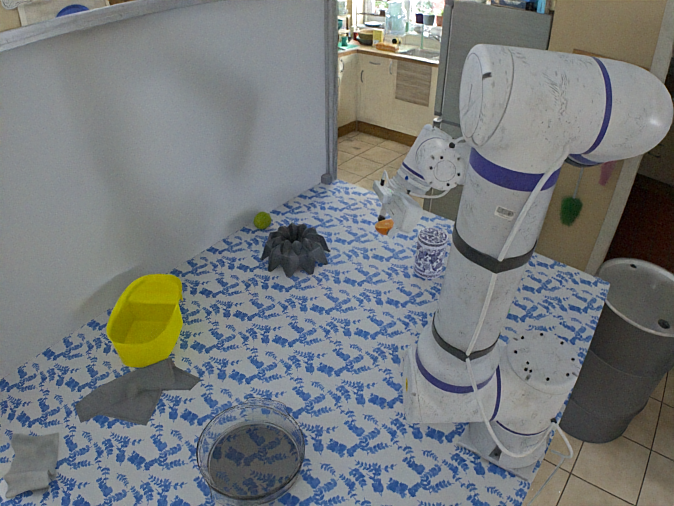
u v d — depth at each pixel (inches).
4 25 88.98
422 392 32.48
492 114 17.52
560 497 64.33
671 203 145.38
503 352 34.24
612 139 17.98
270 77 61.95
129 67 44.46
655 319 58.18
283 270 60.93
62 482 34.94
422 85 157.80
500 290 24.64
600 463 68.54
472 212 22.45
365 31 177.38
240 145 62.56
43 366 45.92
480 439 38.18
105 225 49.63
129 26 42.36
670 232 129.17
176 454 38.55
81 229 47.16
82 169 44.66
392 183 49.87
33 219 41.87
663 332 54.95
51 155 41.11
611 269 67.87
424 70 154.26
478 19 92.21
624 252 119.86
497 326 27.30
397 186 48.92
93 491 34.67
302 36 63.61
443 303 27.95
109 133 45.73
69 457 37.14
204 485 36.22
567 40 74.47
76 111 41.57
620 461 68.37
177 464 37.72
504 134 18.22
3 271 40.73
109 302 53.85
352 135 186.35
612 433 70.16
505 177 19.95
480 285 24.59
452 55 100.57
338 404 43.67
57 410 41.33
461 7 93.16
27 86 36.28
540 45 86.57
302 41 64.04
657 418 74.76
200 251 63.97
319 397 44.35
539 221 21.84
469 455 38.81
